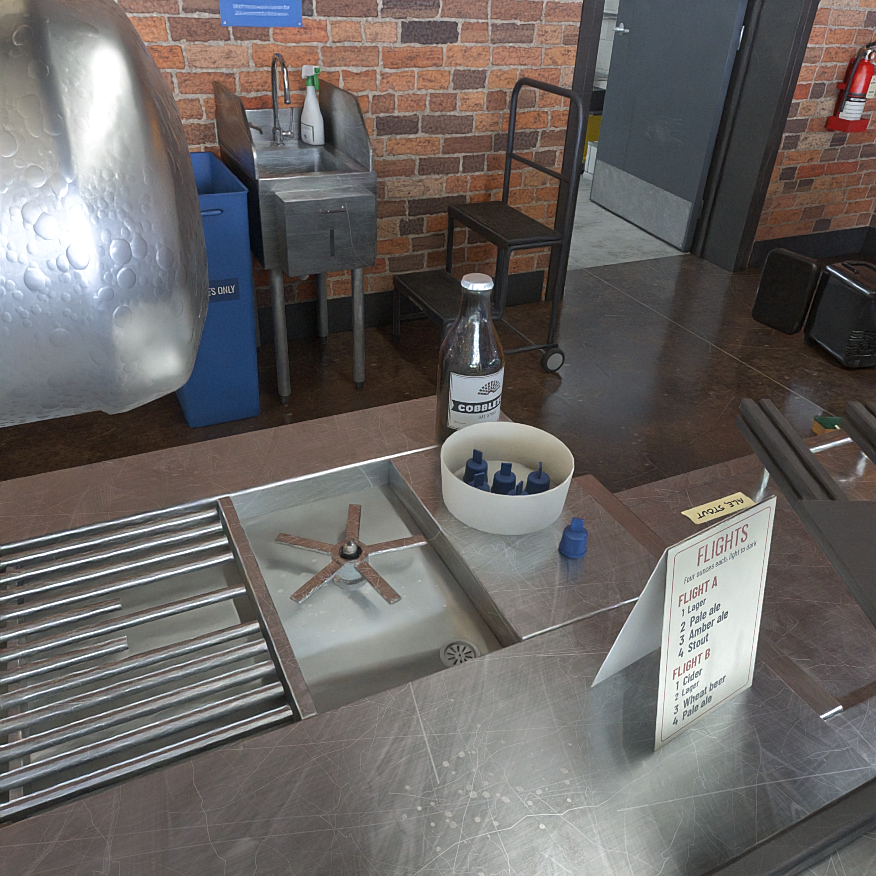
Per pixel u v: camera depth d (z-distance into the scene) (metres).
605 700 0.522
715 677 0.505
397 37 2.609
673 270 3.910
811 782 0.477
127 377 0.171
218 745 0.487
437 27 2.652
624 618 0.588
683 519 0.833
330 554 0.642
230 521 0.665
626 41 4.334
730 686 0.521
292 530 0.707
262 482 0.714
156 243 0.155
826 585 0.754
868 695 0.642
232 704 0.509
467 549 0.648
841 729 0.583
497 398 0.758
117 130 0.147
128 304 0.157
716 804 0.461
